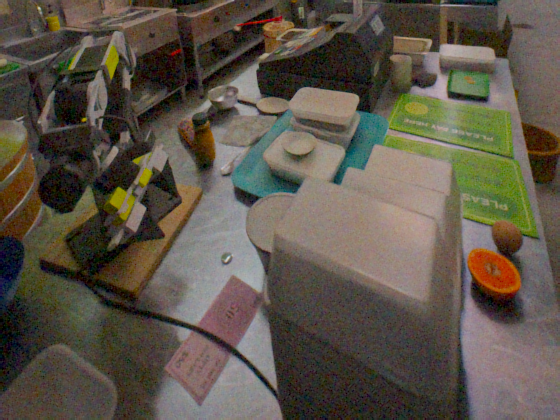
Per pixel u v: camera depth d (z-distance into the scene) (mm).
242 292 579
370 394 292
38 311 586
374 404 291
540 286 541
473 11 2029
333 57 1053
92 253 653
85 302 592
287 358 339
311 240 320
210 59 3297
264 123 1053
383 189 492
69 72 613
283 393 361
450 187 565
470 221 663
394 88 1169
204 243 679
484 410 416
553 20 3958
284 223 341
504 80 1159
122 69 772
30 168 909
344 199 362
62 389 384
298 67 1131
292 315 322
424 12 2174
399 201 469
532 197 700
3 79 1744
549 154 1693
